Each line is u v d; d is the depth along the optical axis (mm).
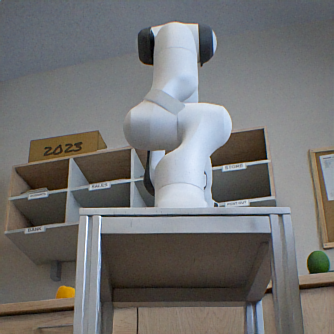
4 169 2800
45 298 2446
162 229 1076
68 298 1800
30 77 3015
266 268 1209
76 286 1032
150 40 1535
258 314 1366
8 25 2715
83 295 1026
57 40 2807
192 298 1391
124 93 2789
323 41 2600
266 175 2133
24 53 2886
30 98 2950
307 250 2217
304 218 2274
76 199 2303
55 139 2421
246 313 1368
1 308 1851
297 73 2565
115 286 1405
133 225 1082
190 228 1075
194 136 1328
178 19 2680
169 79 1391
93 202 2323
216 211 1086
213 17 2665
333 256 2179
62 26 2725
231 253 1234
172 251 1228
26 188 2463
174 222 1081
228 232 1069
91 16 2669
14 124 2905
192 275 1341
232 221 1078
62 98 2888
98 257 1055
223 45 2747
